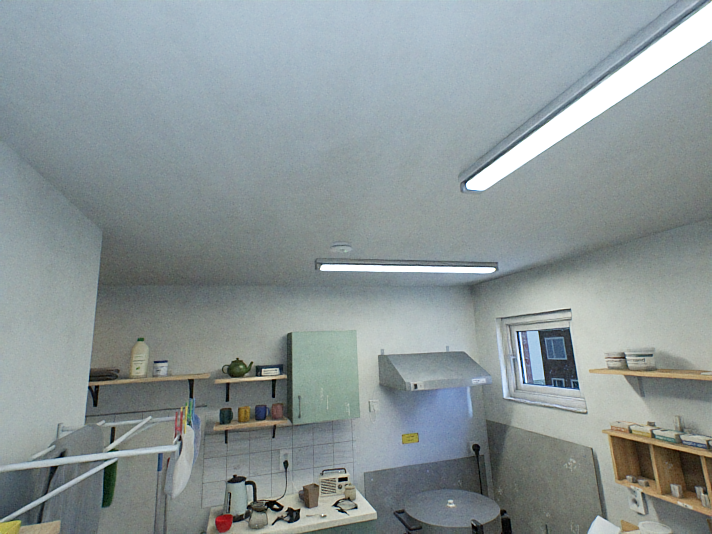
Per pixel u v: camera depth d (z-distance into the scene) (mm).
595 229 1920
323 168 1136
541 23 655
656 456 1887
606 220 1780
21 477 1039
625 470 2081
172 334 2826
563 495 2557
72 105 809
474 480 3236
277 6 599
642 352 1963
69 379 1317
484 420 3408
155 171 1109
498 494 3179
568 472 2521
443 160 1122
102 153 1001
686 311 1909
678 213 1728
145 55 684
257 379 2726
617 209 1633
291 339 2801
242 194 1296
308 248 2023
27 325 1048
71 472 988
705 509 1685
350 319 3240
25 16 600
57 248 1210
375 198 1384
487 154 1085
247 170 1127
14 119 848
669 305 1983
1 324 934
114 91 772
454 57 721
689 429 1840
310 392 2734
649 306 2077
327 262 2253
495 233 1906
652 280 2065
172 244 1837
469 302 3609
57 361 1226
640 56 682
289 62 714
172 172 1120
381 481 3014
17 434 1014
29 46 656
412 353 3248
